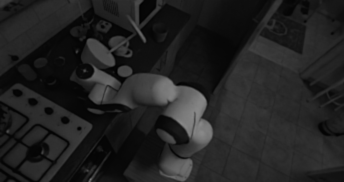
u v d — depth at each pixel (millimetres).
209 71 2463
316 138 2212
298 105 2415
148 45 1320
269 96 2413
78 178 994
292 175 1945
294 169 1981
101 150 1017
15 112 947
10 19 902
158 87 529
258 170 1915
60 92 1045
